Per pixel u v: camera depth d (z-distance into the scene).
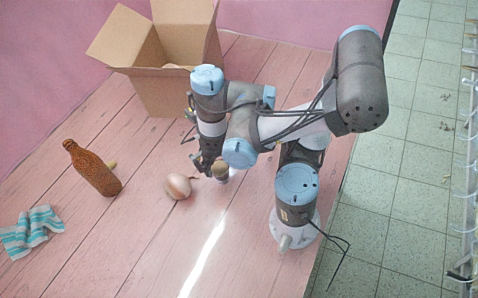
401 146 1.929
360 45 0.441
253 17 1.114
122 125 0.953
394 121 2.043
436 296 1.446
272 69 1.069
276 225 0.715
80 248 0.739
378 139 1.966
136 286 0.686
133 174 0.851
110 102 1.011
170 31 0.978
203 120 0.608
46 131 0.932
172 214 0.779
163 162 0.869
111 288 0.685
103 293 0.680
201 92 0.545
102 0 0.970
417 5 2.781
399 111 2.089
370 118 0.408
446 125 2.007
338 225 1.658
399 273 1.510
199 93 0.547
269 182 0.820
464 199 1.713
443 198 1.722
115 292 0.680
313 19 1.030
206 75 0.541
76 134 0.940
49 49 0.867
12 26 0.768
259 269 0.696
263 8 1.066
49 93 0.905
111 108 0.995
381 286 1.480
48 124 0.935
